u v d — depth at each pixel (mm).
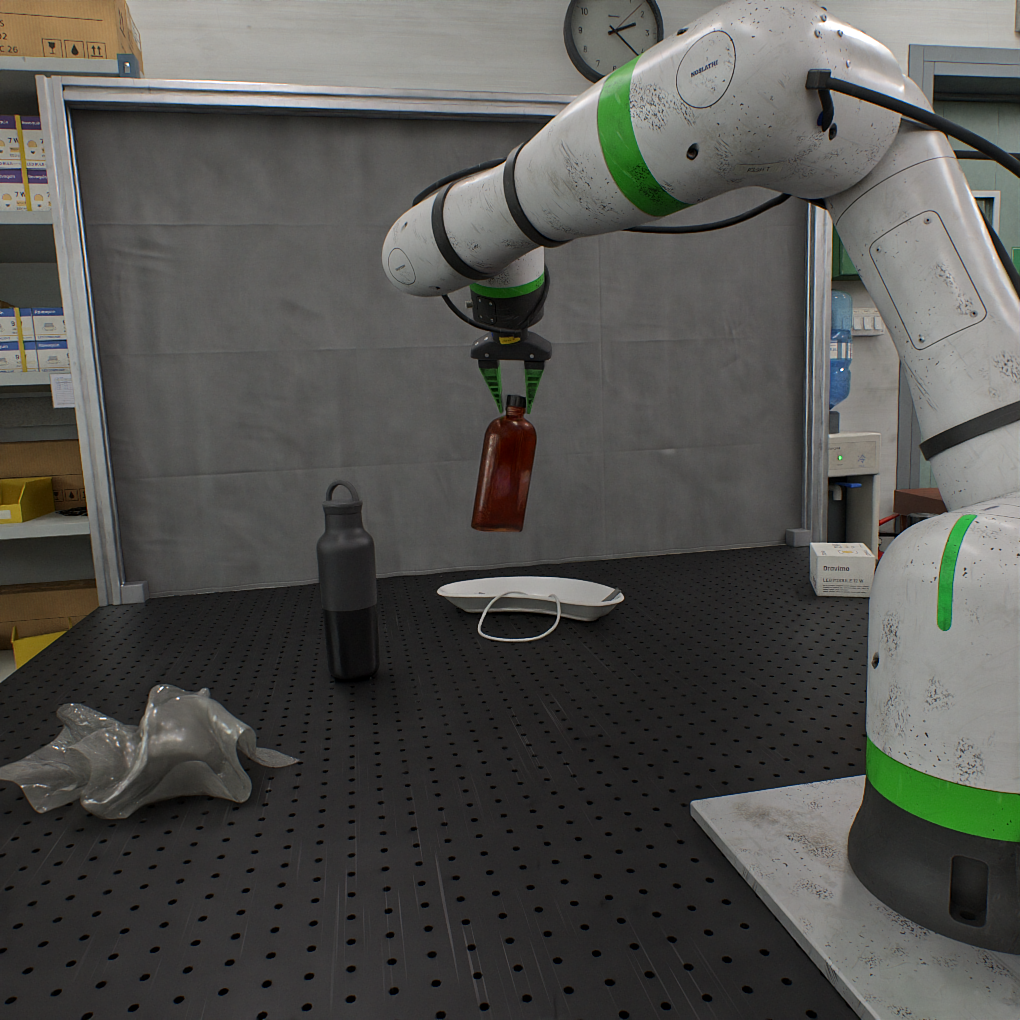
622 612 1244
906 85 627
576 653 1051
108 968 485
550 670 989
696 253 1616
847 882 517
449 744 788
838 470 2164
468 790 691
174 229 1417
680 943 485
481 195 755
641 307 1611
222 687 978
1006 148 2709
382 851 604
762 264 1650
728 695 882
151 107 1361
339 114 1426
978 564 437
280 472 1505
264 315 1462
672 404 1655
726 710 840
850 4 2379
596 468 1634
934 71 2452
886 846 498
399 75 2169
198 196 1414
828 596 1288
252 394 1482
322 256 1470
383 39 2149
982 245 616
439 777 716
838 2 2371
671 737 779
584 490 1639
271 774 736
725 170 572
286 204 1449
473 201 764
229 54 2083
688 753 743
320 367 1500
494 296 995
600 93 614
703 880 547
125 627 1280
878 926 473
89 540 2180
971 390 599
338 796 689
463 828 628
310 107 1390
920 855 476
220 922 524
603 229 689
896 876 487
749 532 1725
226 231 1436
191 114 1395
